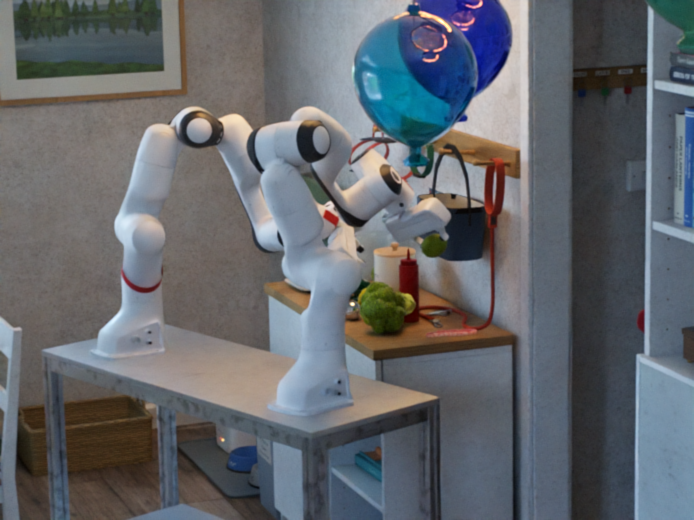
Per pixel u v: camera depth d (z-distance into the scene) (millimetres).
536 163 5106
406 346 5174
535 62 5050
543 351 5218
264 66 7159
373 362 5175
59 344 7094
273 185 4648
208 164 7165
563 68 5081
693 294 4041
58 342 7091
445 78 5605
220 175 7189
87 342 5500
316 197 6466
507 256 5319
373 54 6119
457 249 5330
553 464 5294
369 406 4798
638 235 5439
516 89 5168
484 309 5496
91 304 7108
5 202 6926
